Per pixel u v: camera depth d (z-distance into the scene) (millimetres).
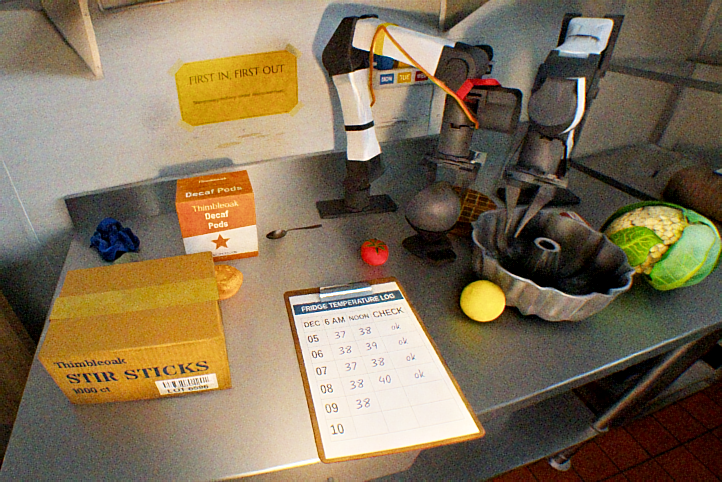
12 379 947
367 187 814
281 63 824
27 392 542
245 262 759
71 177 926
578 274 534
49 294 1130
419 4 768
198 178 771
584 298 413
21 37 733
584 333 456
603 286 478
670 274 438
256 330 601
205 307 494
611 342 432
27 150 873
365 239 759
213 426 464
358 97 708
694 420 883
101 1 690
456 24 753
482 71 501
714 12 738
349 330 559
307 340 558
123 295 537
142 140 895
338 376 492
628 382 908
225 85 841
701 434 845
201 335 453
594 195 740
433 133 957
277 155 952
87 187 946
